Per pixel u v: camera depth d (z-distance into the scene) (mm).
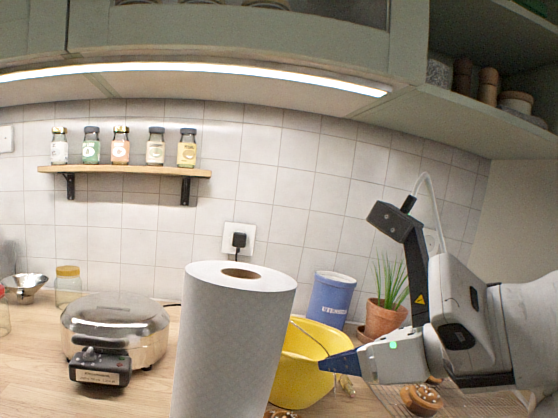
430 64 409
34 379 535
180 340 365
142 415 468
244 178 764
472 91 523
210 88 607
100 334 526
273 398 481
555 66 321
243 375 325
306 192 748
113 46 423
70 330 547
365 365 274
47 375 549
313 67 413
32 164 833
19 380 528
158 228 854
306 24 359
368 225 746
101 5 393
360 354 277
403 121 552
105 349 532
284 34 373
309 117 671
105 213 860
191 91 642
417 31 320
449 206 673
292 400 458
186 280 336
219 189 786
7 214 905
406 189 686
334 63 382
